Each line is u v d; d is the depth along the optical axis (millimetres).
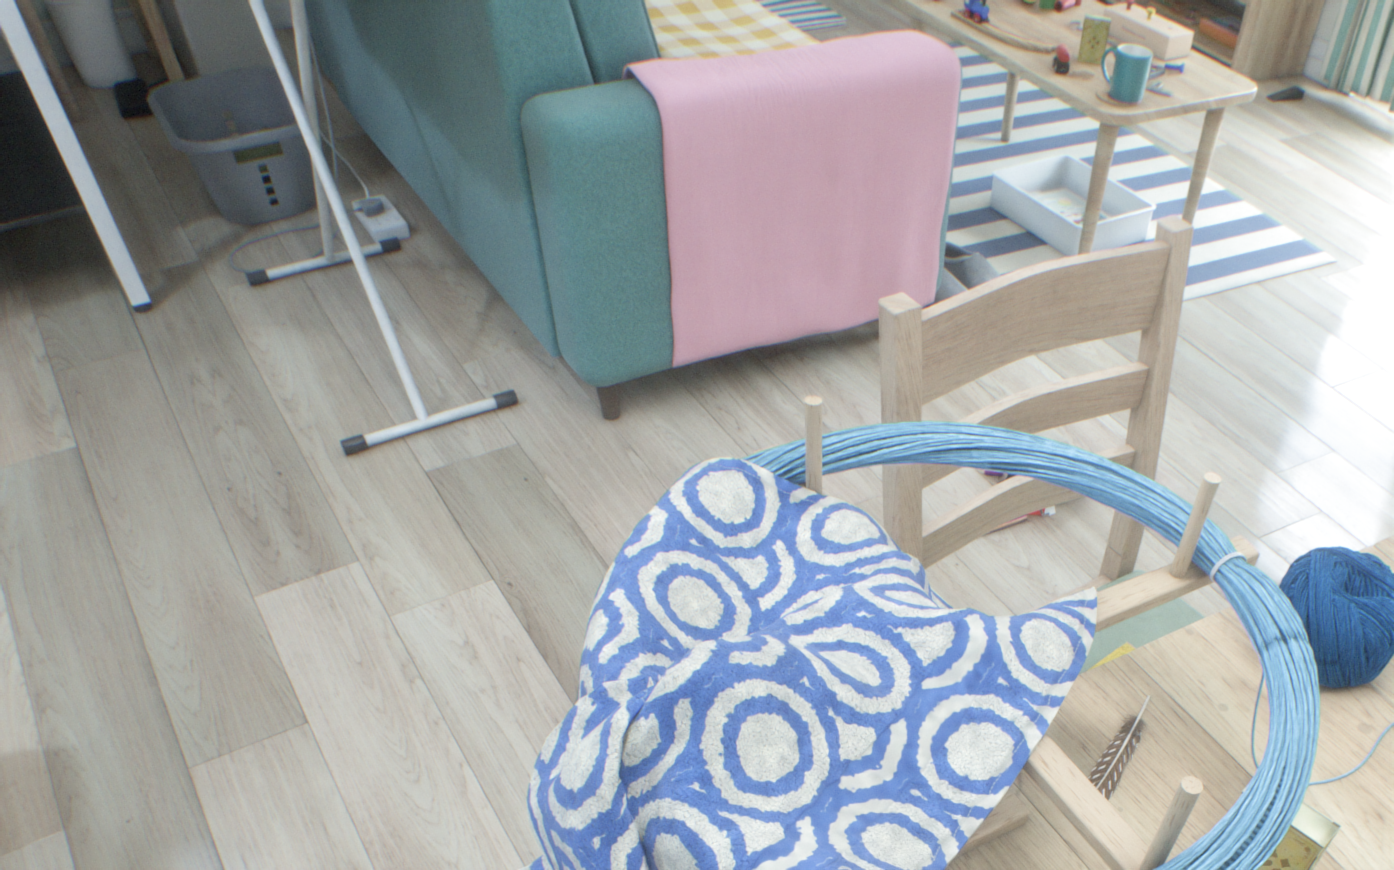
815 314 2239
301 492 2062
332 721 1749
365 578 1939
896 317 956
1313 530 2214
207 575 1919
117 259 2281
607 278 1953
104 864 1567
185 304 2414
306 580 1927
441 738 1745
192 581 1908
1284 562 2148
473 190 2159
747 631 686
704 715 548
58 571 1901
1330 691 882
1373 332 2705
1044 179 2963
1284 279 2825
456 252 2607
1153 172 3133
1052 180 2982
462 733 1753
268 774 1680
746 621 689
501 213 2068
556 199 1821
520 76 1767
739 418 2283
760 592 702
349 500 2058
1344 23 3465
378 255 2579
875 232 2181
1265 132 3396
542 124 1745
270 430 2166
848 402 2343
